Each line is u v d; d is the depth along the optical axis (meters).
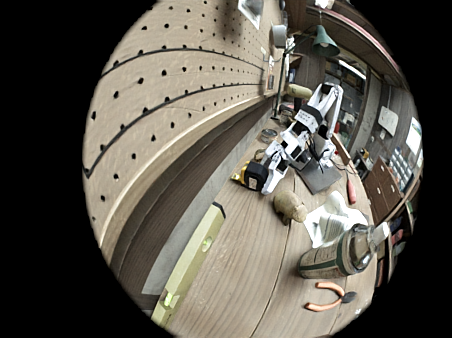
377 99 0.649
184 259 0.100
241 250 0.167
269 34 0.220
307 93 0.424
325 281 0.094
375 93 0.624
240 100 0.201
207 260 0.142
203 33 0.056
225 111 0.154
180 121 0.087
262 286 0.113
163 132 0.070
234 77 0.153
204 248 0.150
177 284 0.062
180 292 0.059
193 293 0.080
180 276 0.076
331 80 2.492
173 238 0.123
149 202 0.082
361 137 1.285
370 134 1.101
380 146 0.788
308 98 0.445
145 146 0.053
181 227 0.146
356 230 0.056
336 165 0.371
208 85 0.107
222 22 0.063
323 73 1.105
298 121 0.222
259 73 0.255
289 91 0.439
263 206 0.244
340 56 1.378
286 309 0.068
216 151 0.224
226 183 0.290
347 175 0.303
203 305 0.065
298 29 0.479
